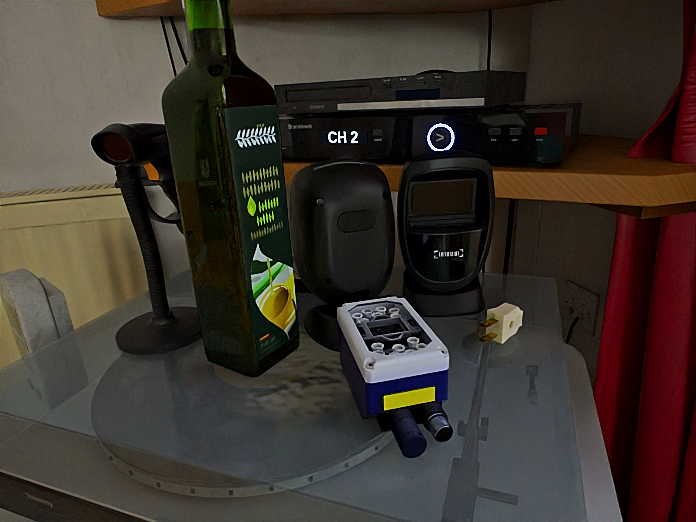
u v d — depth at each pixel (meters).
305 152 0.628
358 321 0.319
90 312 0.809
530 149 0.492
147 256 0.383
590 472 0.396
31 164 0.791
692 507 0.581
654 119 0.701
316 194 0.336
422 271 0.412
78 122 0.789
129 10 0.693
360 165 0.357
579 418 0.460
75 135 0.794
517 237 1.085
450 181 0.409
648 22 0.690
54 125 0.782
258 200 0.306
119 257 0.794
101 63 0.771
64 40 0.749
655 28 0.680
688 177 0.440
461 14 0.899
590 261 0.868
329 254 0.343
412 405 0.277
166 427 0.351
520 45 0.949
